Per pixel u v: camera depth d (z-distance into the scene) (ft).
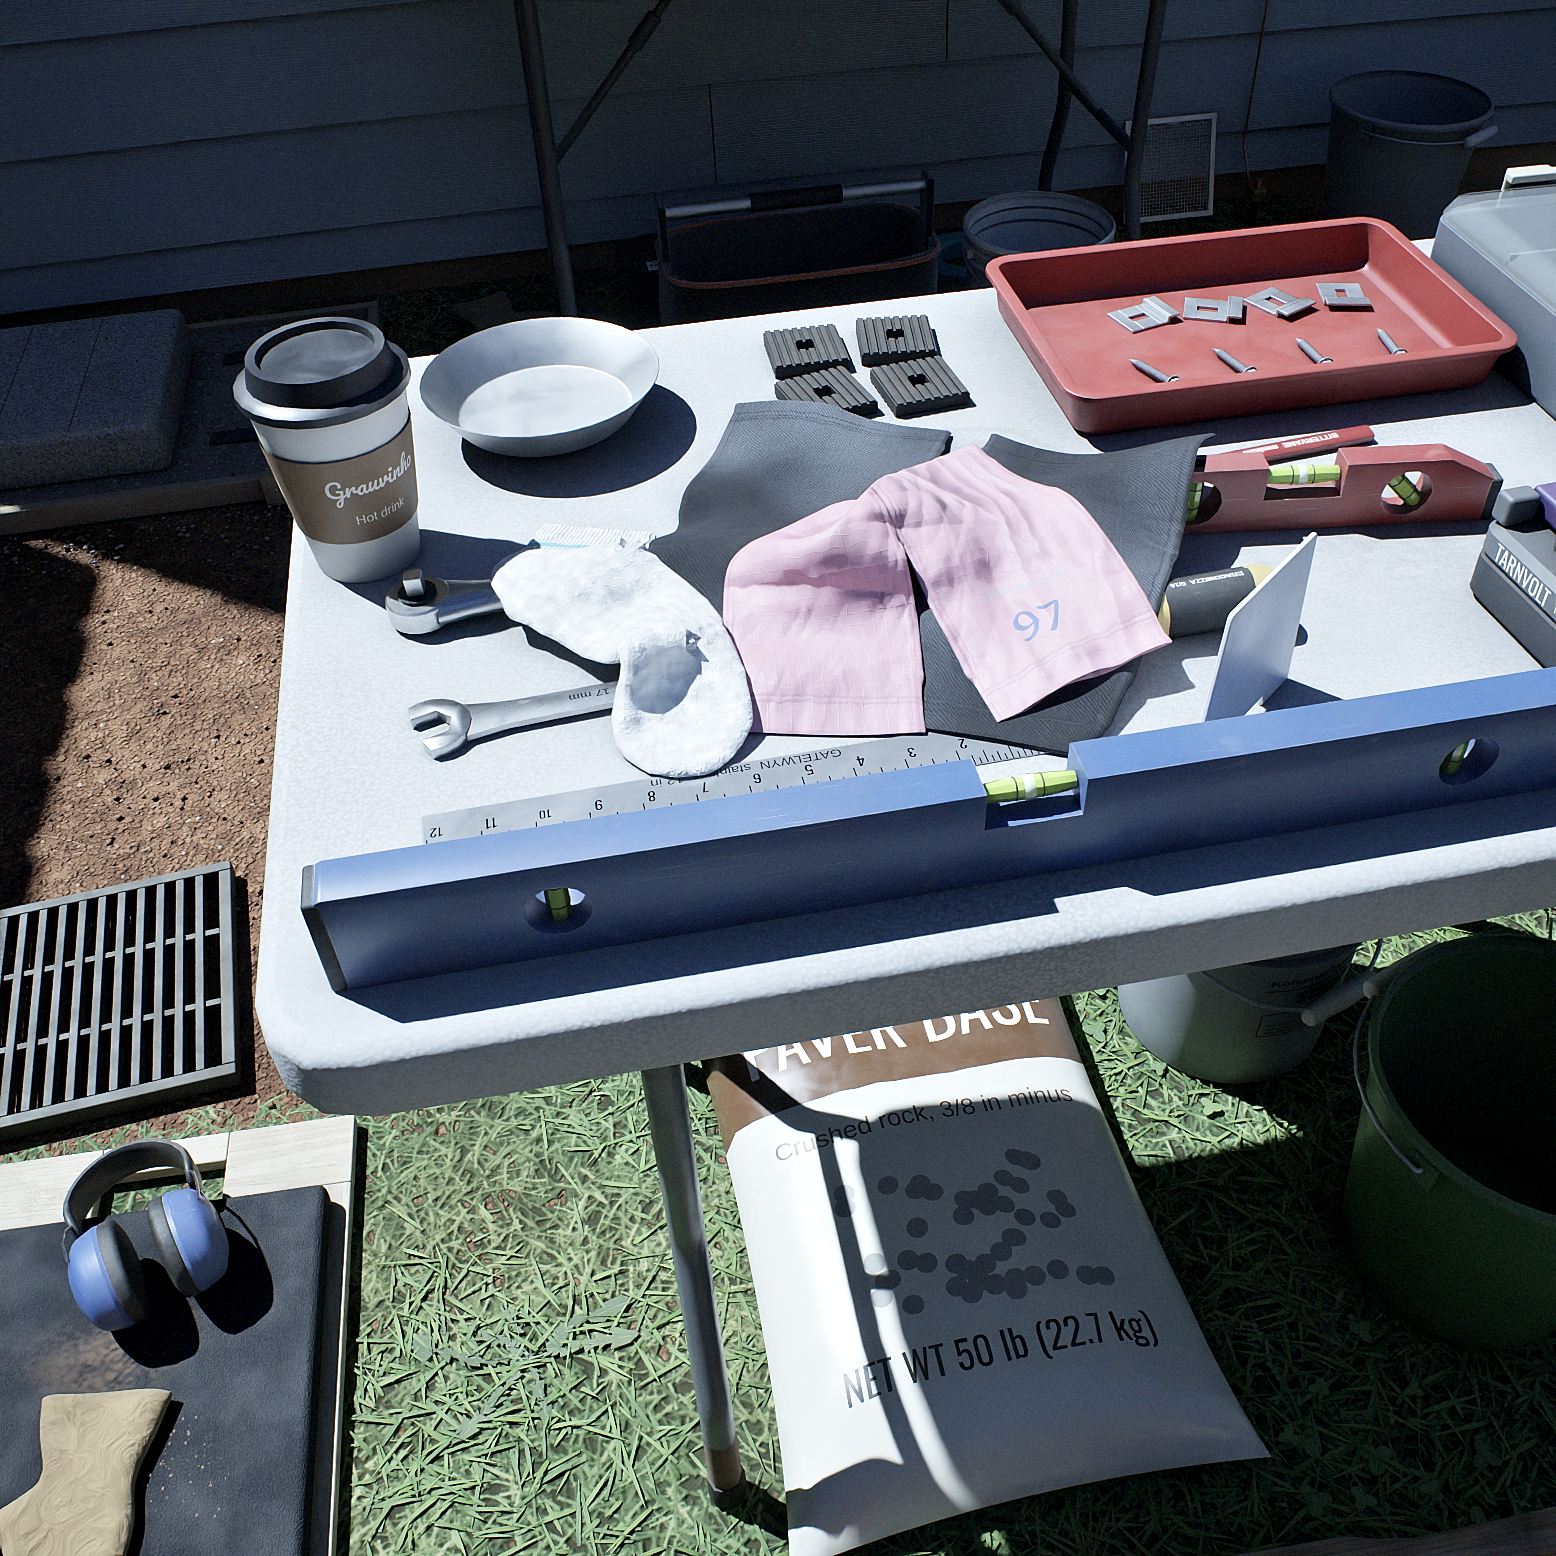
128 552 7.153
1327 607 2.623
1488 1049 4.327
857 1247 4.096
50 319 8.742
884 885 2.141
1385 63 9.151
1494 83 9.359
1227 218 9.424
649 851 2.003
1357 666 2.507
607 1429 4.063
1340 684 2.475
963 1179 4.199
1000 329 3.385
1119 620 2.470
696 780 2.353
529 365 3.246
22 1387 4.029
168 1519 3.769
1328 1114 4.693
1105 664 2.433
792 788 2.075
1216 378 2.976
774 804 2.054
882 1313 3.952
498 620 2.670
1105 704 2.409
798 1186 4.263
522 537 2.853
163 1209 4.116
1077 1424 3.809
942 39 8.553
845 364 3.256
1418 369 3.060
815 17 8.351
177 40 7.822
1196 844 2.212
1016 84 8.829
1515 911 2.273
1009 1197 4.170
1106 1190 4.257
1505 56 9.259
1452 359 3.030
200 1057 4.902
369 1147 4.735
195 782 5.970
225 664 6.516
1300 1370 4.123
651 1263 4.418
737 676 2.450
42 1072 4.980
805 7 8.308
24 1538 3.691
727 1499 3.845
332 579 2.776
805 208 9.106
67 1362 4.078
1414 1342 4.168
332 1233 4.451
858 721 2.425
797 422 3.048
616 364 3.203
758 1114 4.480
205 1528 3.751
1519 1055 4.304
